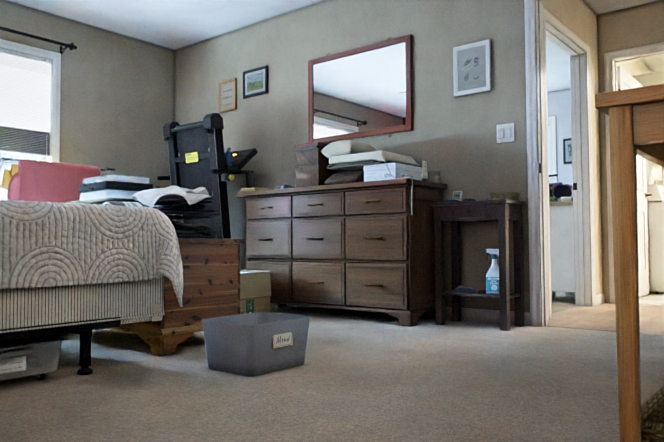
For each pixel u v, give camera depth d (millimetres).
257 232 4523
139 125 5682
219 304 3033
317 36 4842
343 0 4685
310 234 4193
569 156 7572
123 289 2395
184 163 5016
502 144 3839
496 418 1741
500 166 3843
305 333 2527
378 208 3841
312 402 1928
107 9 4973
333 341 3140
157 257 2486
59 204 2215
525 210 3733
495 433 1603
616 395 1996
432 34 4181
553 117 7708
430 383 2182
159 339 2740
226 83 5496
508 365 2497
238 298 3132
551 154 7727
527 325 3693
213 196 4778
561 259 5195
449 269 4048
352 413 1800
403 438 1566
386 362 2575
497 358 2651
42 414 1808
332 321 3957
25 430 1652
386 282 3787
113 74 5487
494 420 1721
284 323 2424
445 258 4069
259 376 2314
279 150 5071
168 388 2128
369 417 1758
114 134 5477
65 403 1933
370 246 3872
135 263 2401
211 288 2996
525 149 3744
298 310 4631
